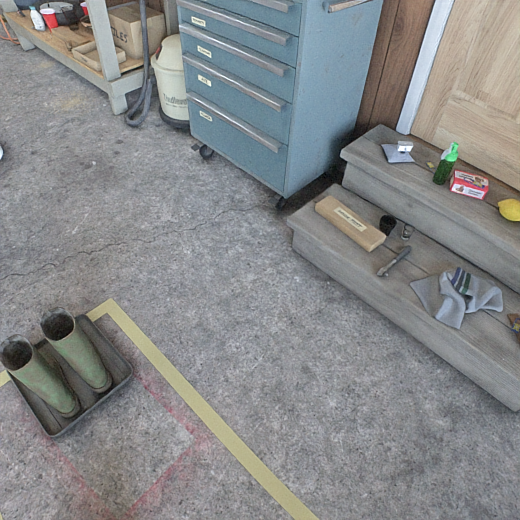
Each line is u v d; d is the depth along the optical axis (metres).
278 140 1.548
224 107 1.674
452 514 1.063
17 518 1.023
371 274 1.388
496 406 1.272
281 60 1.309
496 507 1.079
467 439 1.201
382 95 1.636
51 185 1.897
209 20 1.440
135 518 1.031
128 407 1.233
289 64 1.294
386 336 1.434
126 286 1.531
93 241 1.674
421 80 1.465
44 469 1.096
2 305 1.448
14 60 2.802
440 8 1.265
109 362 1.317
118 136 2.180
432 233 1.494
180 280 1.560
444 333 1.277
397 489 1.105
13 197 1.835
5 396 1.227
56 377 1.068
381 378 1.329
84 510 1.035
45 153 2.064
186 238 1.707
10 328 1.388
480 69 1.301
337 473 1.133
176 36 1.948
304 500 1.083
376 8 1.375
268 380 1.308
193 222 1.772
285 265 1.631
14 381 1.237
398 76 1.536
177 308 1.475
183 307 1.479
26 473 1.086
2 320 1.407
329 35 1.275
